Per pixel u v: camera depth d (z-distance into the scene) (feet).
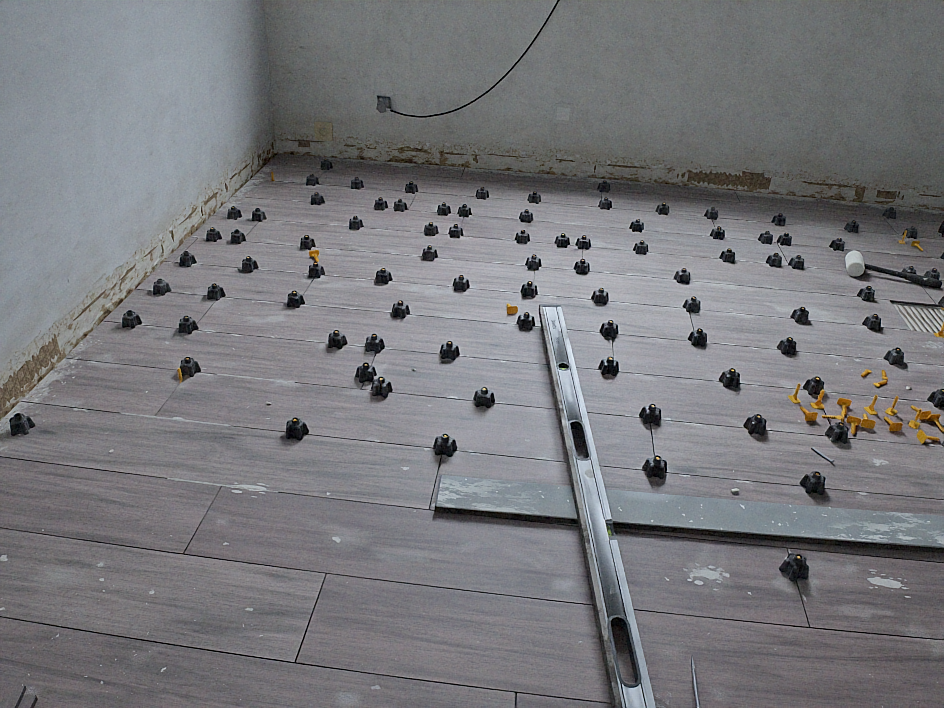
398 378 6.644
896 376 7.006
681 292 8.239
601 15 10.022
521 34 10.267
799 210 10.500
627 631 4.389
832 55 9.930
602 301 7.934
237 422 6.032
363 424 6.083
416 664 4.267
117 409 6.099
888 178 10.692
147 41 7.541
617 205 10.312
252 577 4.735
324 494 5.393
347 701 4.053
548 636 4.464
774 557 5.053
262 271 8.240
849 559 5.056
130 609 4.477
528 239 9.166
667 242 9.347
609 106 10.641
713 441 6.083
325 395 6.388
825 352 7.315
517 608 4.628
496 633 4.468
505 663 4.297
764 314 7.905
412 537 5.085
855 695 4.180
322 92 10.992
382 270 8.079
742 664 4.340
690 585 4.828
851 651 4.431
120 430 5.879
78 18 6.378
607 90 10.528
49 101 6.133
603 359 6.855
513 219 9.739
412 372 6.731
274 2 10.394
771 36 9.903
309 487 5.446
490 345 7.162
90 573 4.687
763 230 9.821
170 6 7.909
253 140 10.610
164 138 8.118
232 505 5.257
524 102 10.748
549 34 10.226
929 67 9.848
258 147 10.822
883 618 4.643
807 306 8.100
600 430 6.146
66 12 6.205
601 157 11.038
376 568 4.846
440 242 9.054
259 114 10.724
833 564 5.014
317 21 10.470
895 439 6.193
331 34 10.543
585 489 5.345
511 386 6.614
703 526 5.195
